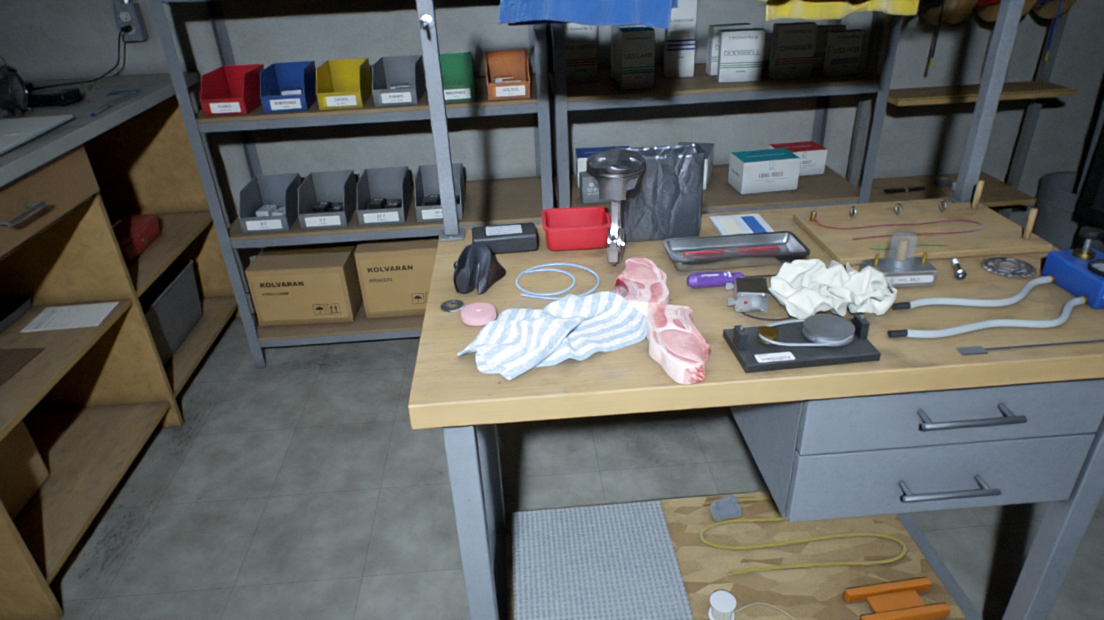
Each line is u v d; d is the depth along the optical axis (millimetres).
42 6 2332
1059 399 949
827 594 1383
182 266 2617
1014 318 946
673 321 928
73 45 2394
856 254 1113
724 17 2484
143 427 2091
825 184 2491
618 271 1125
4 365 1729
